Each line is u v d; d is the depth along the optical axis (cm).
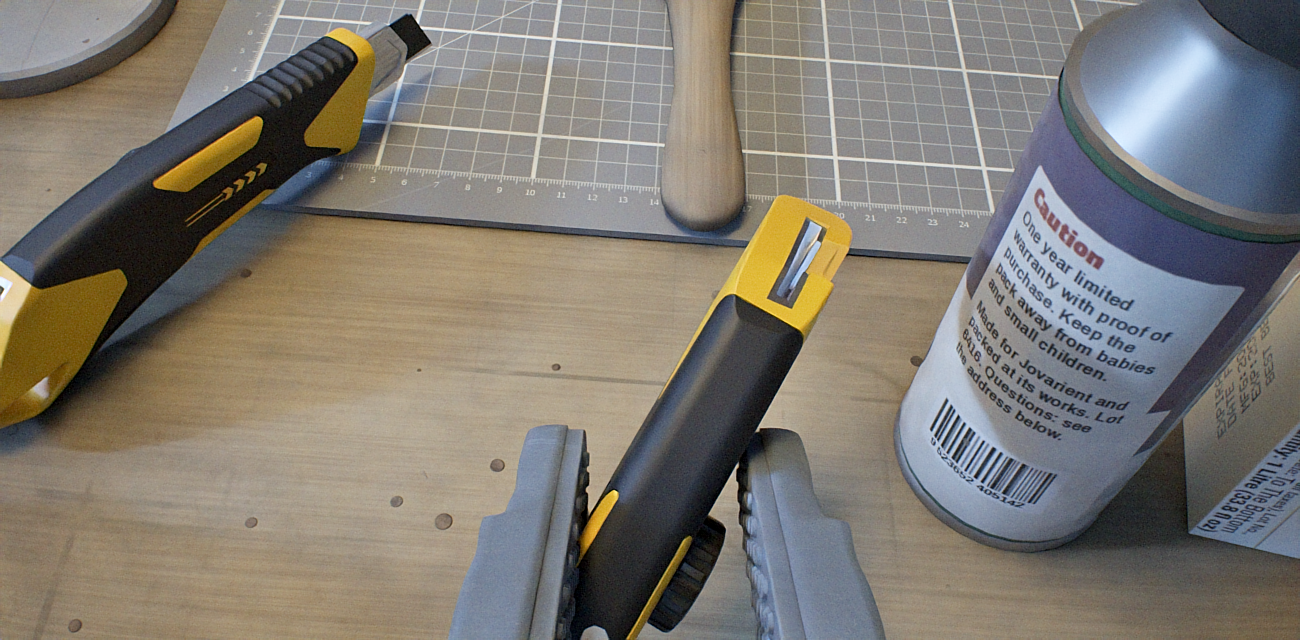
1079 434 22.9
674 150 33.6
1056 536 26.9
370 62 32.7
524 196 33.5
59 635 24.5
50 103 35.2
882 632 13.9
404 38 34.9
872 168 35.1
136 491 27.0
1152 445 23.7
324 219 32.8
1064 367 21.6
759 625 16.1
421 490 27.4
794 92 37.2
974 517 26.8
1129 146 18.0
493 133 35.1
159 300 30.6
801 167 35.0
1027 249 20.9
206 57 36.5
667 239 33.0
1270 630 26.4
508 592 14.5
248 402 28.7
